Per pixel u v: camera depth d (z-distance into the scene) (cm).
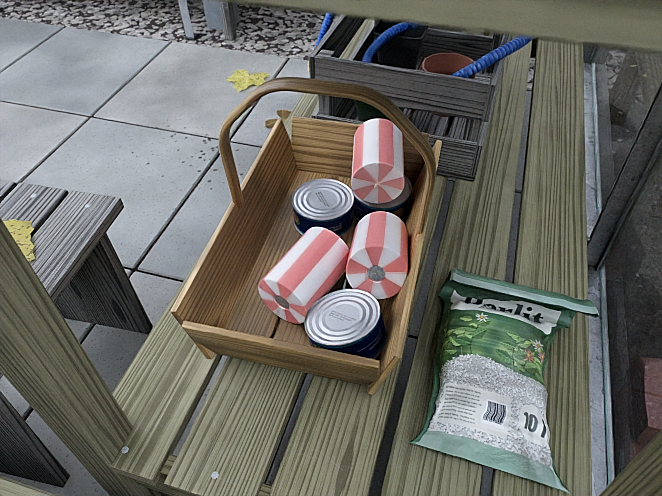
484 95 74.8
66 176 122.4
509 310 68.1
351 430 58.0
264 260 72.2
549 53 114.1
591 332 80.5
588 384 61.4
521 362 58.4
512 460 54.0
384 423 58.5
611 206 80.4
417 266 60.7
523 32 14.8
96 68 155.9
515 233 108.4
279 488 53.9
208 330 55.1
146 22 176.0
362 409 59.6
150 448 56.9
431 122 95.3
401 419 58.8
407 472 54.9
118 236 109.1
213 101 143.0
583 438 57.1
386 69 76.8
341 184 76.7
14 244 37.5
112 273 80.4
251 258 71.1
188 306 58.6
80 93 146.7
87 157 127.1
